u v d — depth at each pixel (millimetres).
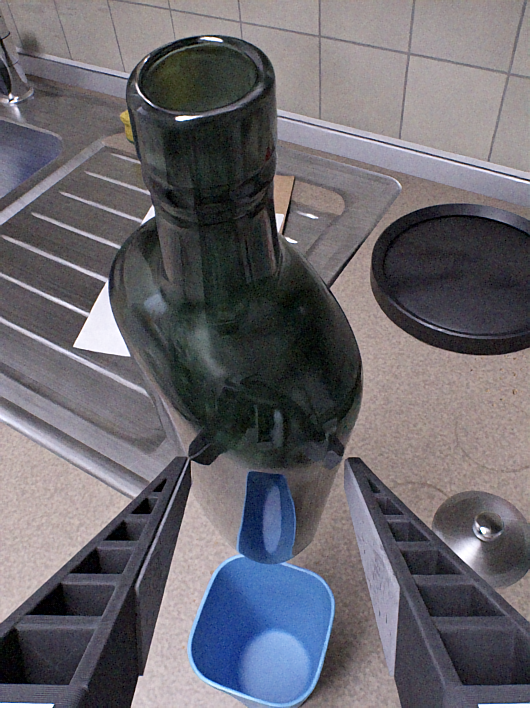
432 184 660
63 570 118
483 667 102
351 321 537
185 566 404
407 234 584
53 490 447
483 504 412
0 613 391
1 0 838
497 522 383
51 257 624
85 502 439
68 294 588
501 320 507
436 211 599
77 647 101
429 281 541
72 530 426
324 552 405
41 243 642
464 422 463
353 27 602
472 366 497
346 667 359
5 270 617
